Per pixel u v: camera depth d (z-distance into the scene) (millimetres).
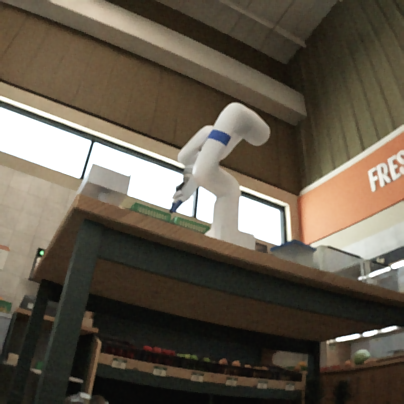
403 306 937
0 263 3061
